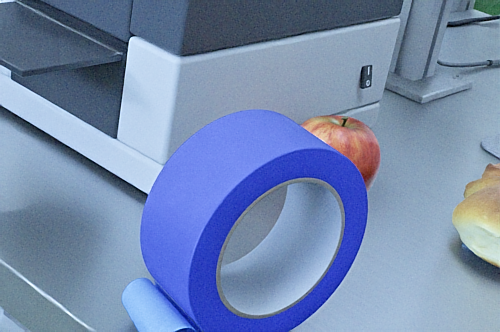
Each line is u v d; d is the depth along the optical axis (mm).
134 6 600
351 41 730
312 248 523
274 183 461
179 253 458
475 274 624
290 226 538
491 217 625
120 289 535
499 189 642
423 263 625
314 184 507
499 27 1235
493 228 621
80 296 522
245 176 448
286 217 541
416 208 699
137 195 640
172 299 496
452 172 773
